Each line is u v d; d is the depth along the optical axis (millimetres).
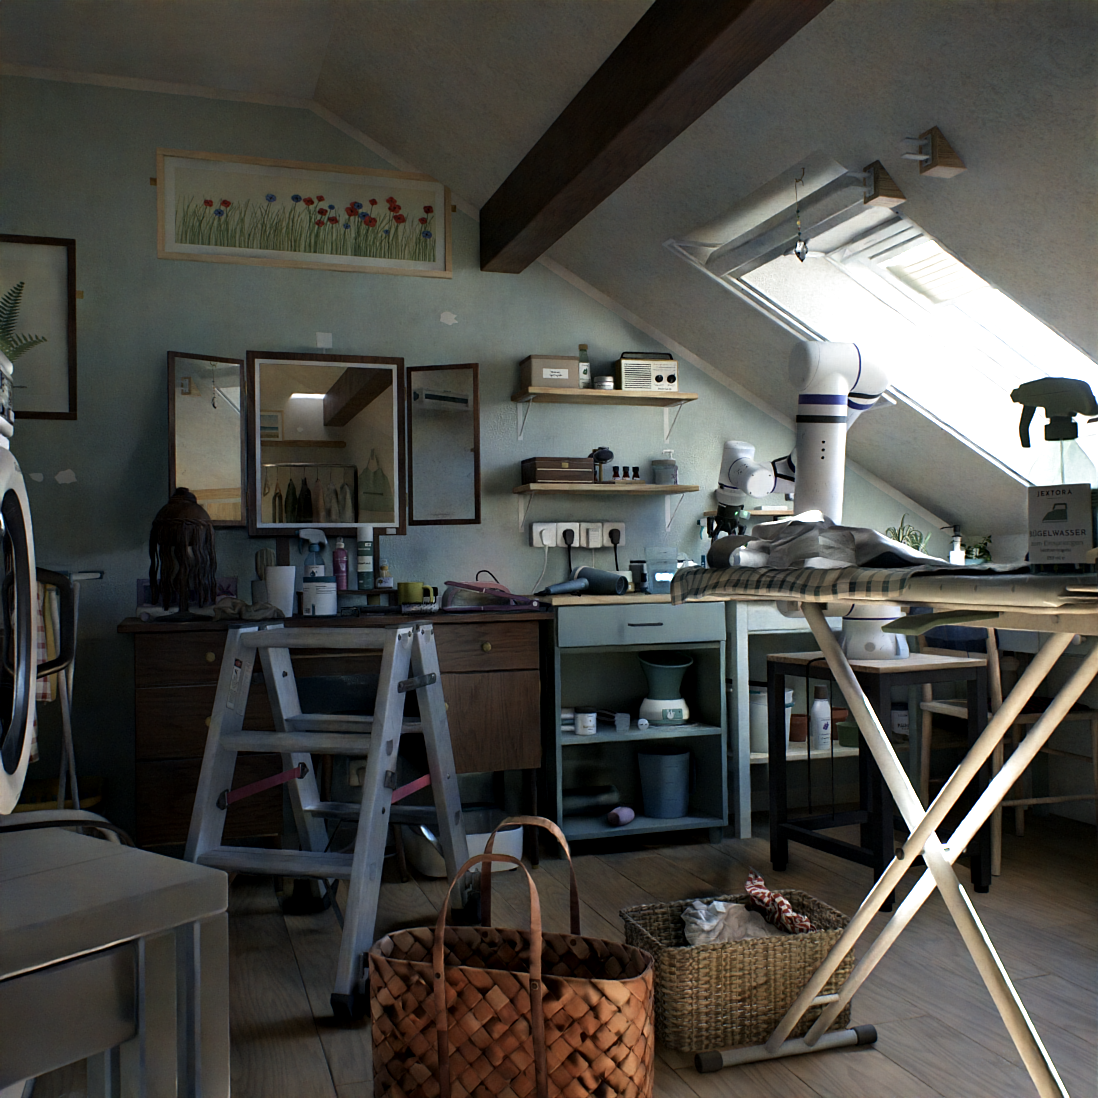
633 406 3874
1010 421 3647
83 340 3315
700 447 3953
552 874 3216
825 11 2138
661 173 2954
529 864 3327
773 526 1948
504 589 3409
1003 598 1178
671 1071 1960
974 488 3853
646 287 3637
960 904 1551
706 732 3515
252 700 2999
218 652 2973
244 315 3464
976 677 2975
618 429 3854
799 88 2378
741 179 2799
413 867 3313
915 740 3675
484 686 3204
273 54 3233
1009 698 1395
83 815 550
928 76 2165
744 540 1900
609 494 3839
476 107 3100
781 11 1985
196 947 435
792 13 1993
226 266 3450
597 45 2578
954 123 2249
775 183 2766
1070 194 2277
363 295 3583
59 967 393
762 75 2397
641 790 3816
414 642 2544
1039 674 1353
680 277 3455
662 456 3905
